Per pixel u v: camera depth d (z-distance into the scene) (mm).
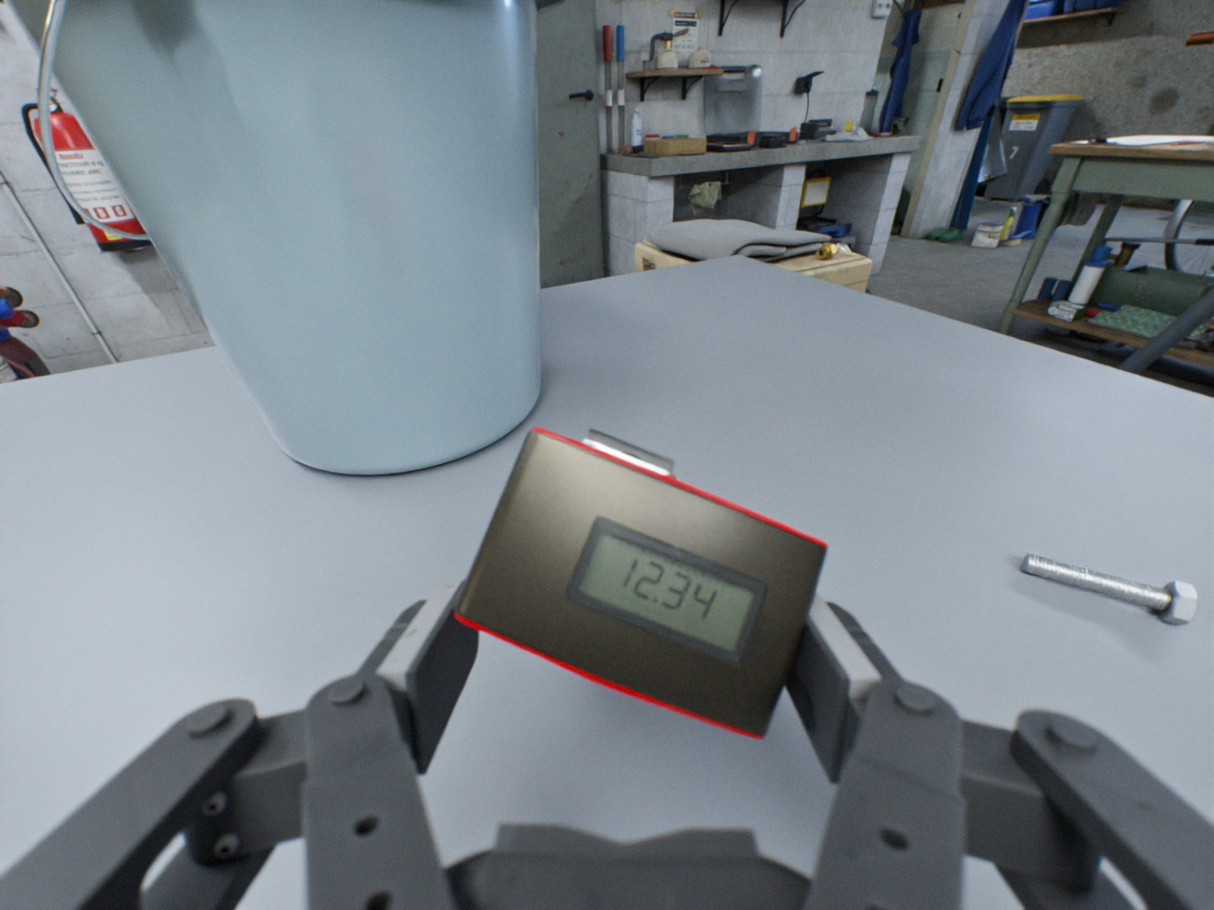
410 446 322
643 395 425
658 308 607
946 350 478
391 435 313
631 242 2588
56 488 344
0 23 1626
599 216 2695
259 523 306
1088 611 233
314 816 56
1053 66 5126
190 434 398
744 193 2910
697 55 2533
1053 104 4787
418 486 331
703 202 2484
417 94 225
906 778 60
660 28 2497
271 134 212
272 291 253
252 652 231
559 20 2175
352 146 222
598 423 389
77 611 255
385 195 238
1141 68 4606
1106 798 62
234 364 301
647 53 2527
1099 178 1859
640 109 2641
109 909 55
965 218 4287
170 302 2161
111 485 344
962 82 3524
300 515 311
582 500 98
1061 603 238
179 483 344
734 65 2753
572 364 482
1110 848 58
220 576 271
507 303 316
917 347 486
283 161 218
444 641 104
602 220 2800
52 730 205
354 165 226
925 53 3883
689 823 170
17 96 1713
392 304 267
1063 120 4962
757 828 168
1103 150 1786
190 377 489
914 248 3867
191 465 361
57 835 59
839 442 356
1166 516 283
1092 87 4916
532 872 55
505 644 230
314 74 204
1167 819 59
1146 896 54
